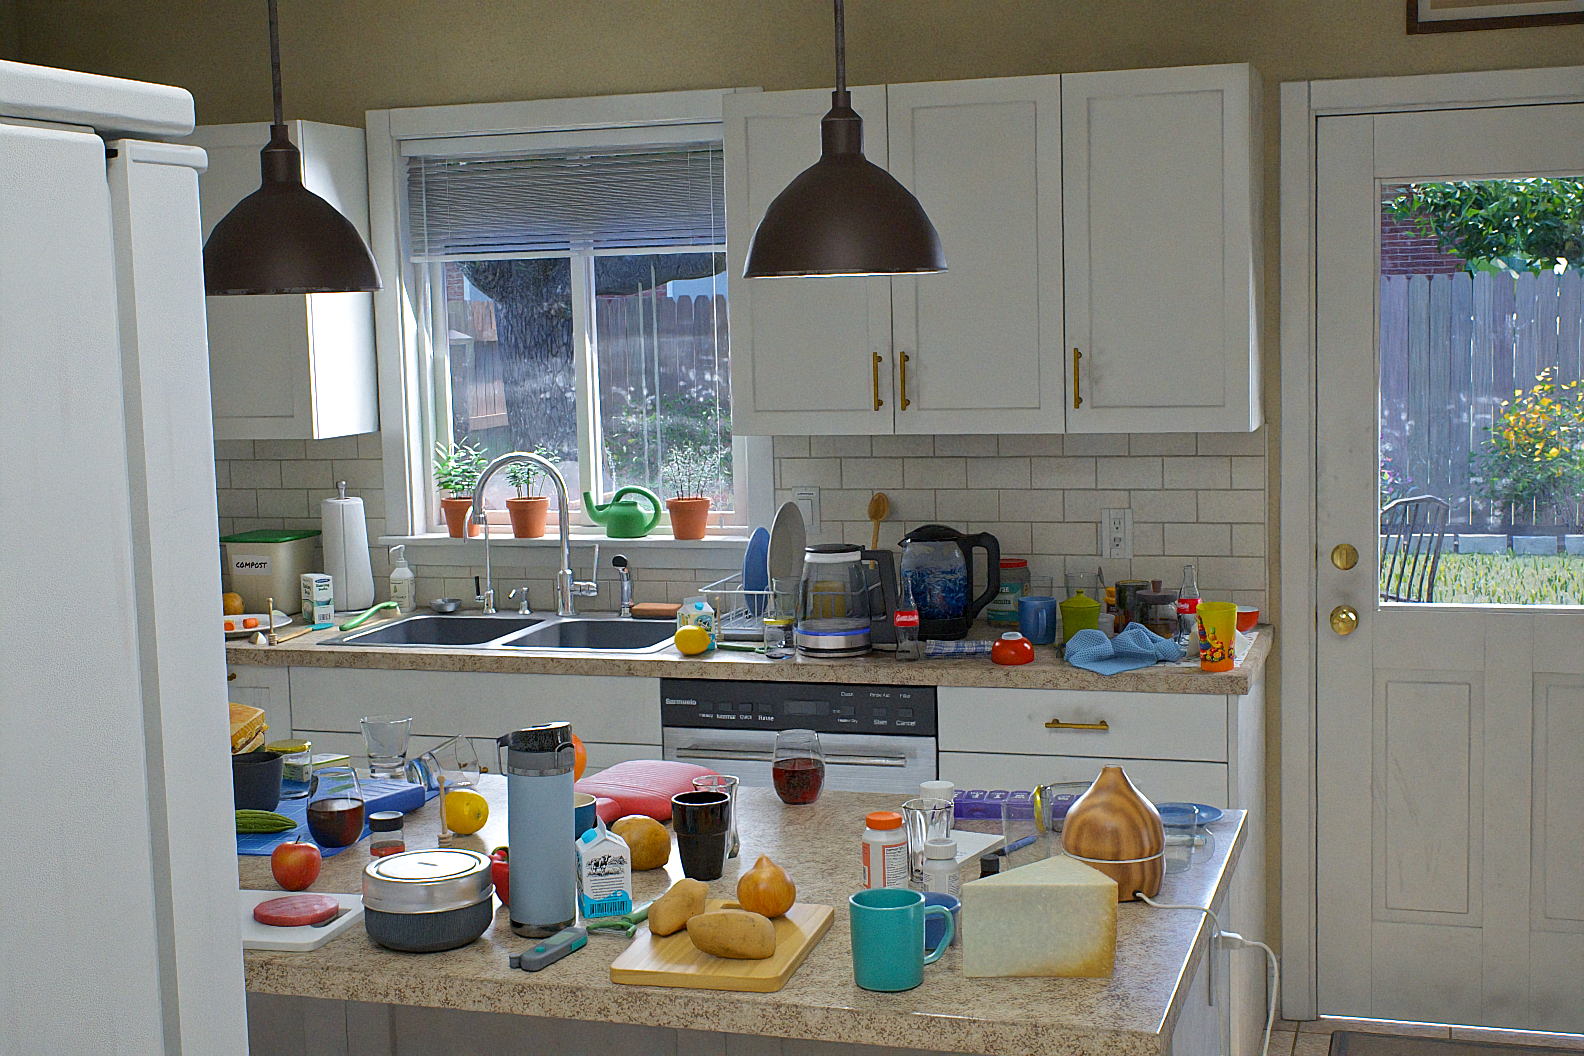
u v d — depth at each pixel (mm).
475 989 2343
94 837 939
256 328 4997
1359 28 4460
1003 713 4218
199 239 1016
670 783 3084
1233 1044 4151
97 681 940
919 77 4762
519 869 2470
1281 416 4586
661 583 5088
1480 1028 4649
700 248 4988
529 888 2467
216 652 1031
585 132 5031
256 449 5390
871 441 4887
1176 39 4579
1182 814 2960
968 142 4424
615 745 4489
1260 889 4587
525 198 5114
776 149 4554
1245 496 4637
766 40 4862
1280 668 4664
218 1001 1035
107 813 948
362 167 5184
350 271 2774
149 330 976
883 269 2483
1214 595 4682
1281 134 4518
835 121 2558
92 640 937
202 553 1019
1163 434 4676
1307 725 4644
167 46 5345
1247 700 4265
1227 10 4539
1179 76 4268
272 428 5006
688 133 4952
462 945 2463
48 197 905
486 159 5141
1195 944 2403
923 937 2267
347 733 4688
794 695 4345
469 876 2433
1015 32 4684
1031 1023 2150
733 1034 2582
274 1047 2798
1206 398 4333
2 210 877
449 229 5182
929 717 4261
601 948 2437
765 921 2338
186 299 1005
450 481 5145
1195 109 4274
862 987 2266
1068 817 2600
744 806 3108
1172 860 2747
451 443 5256
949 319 4480
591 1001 2300
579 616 5060
